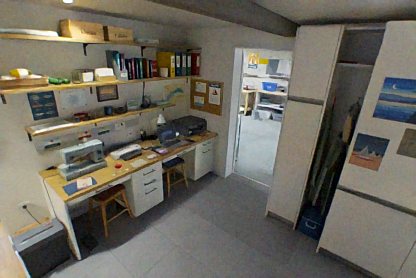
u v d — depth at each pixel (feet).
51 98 6.673
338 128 7.512
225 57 9.561
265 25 5.312
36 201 7.084
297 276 6.446
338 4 4.379
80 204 8.358
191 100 11.500
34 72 6.169
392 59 4.713
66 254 6.495
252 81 23.972
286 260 6.951
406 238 5.457
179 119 10.893
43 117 6.635
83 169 6.709
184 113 11.842
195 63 10.236
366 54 6.473
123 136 9.135
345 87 7.048
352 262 6.511
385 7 4.382
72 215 8.176
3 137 5.991
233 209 9.190
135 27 8.271
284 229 8.221
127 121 9.079
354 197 5.982
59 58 6.567
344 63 5.980
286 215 8.169
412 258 5.486
